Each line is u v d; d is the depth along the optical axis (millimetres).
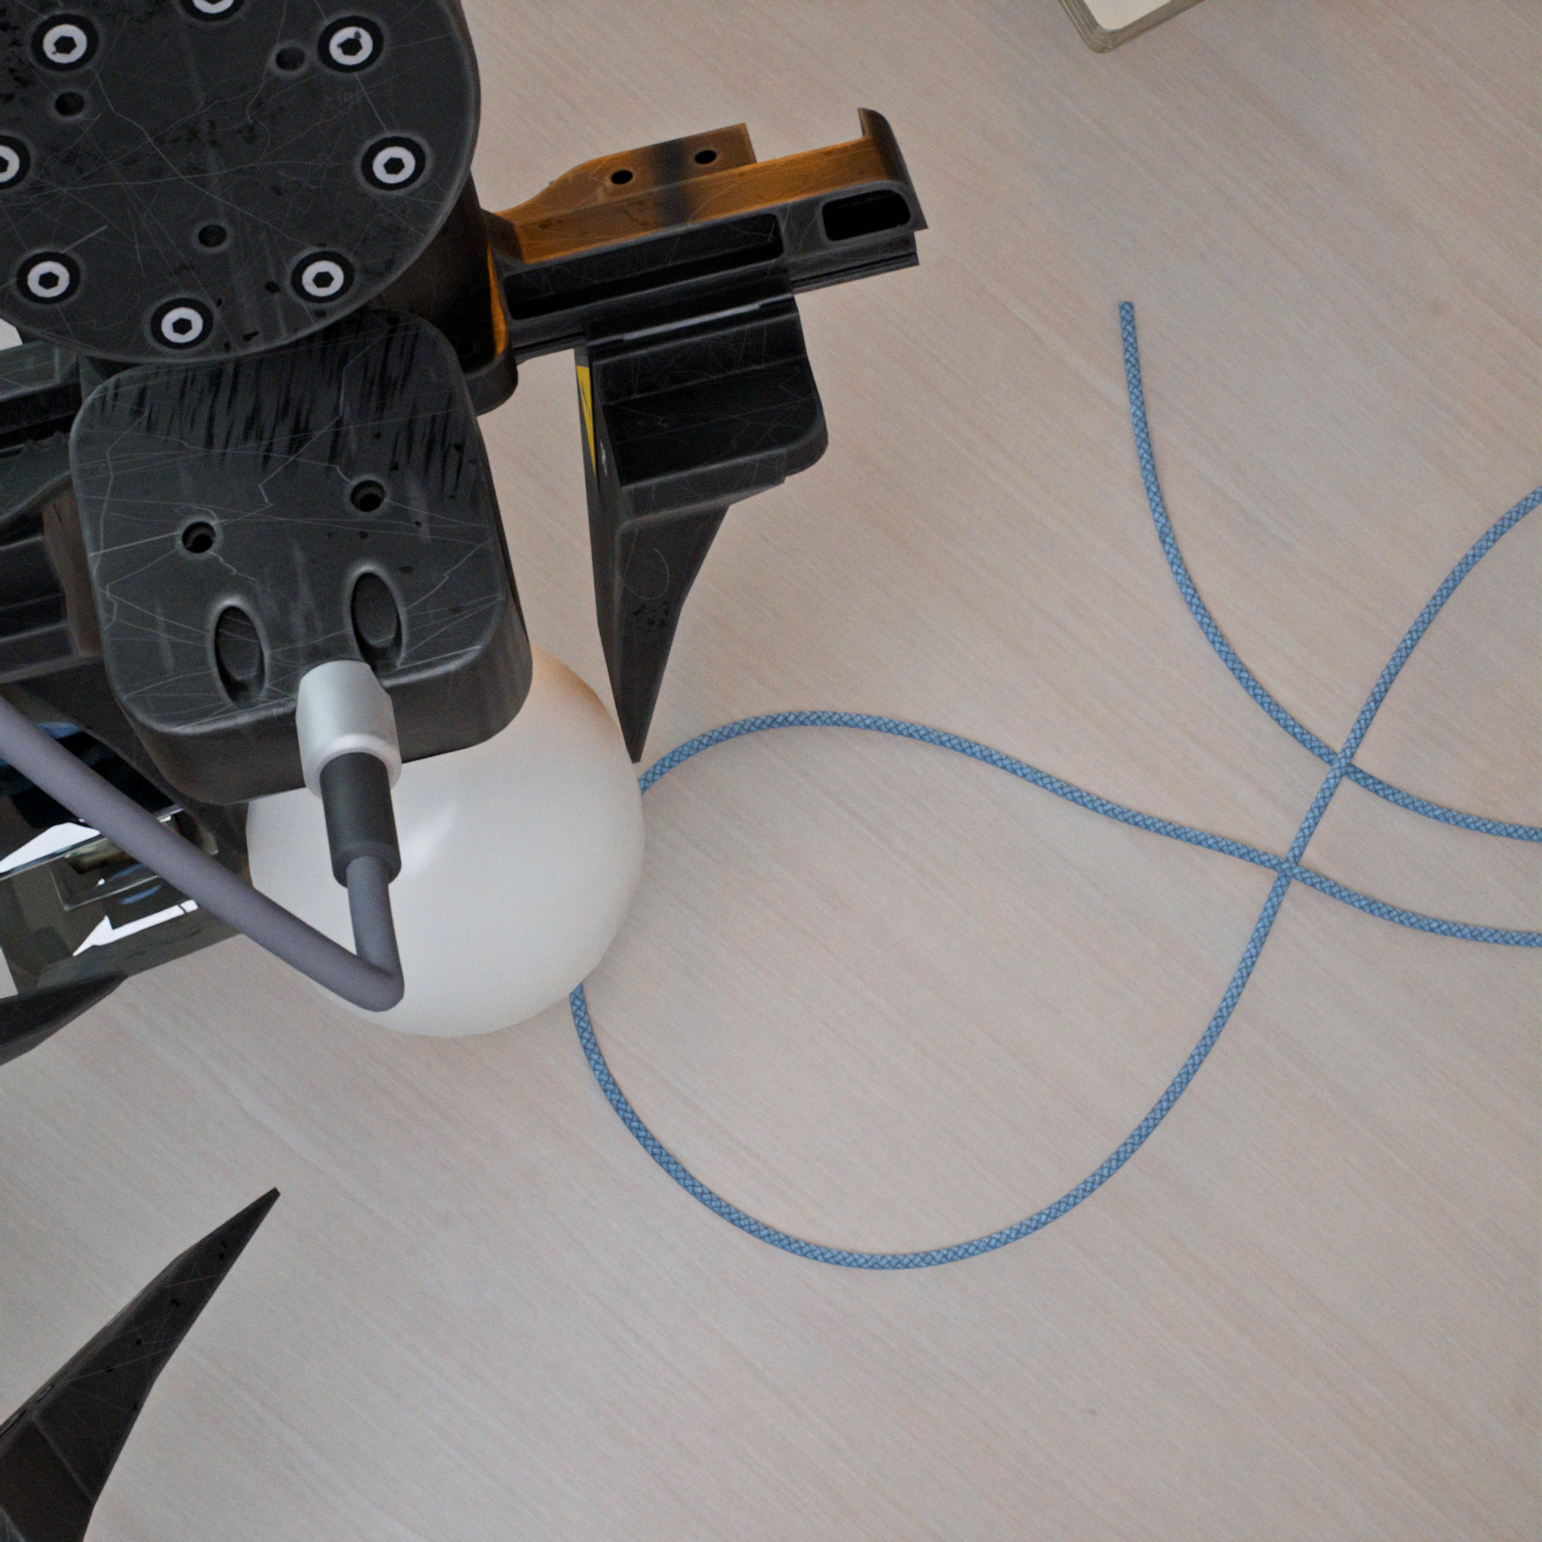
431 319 520
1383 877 894
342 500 458
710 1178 881
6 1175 878
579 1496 871
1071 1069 886
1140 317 911
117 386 466
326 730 442
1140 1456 875
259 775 466
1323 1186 884
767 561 901
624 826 585
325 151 420
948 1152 883
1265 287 913
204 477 460
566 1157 881
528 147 913
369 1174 880
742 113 916
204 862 402
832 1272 879
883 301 910
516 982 581
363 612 455
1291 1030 889
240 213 424
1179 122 918
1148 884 893
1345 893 888
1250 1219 883
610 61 917
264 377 464
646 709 593
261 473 460
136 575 457
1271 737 898
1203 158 917
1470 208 917
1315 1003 890
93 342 432
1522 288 914
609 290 544
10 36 403
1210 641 898
